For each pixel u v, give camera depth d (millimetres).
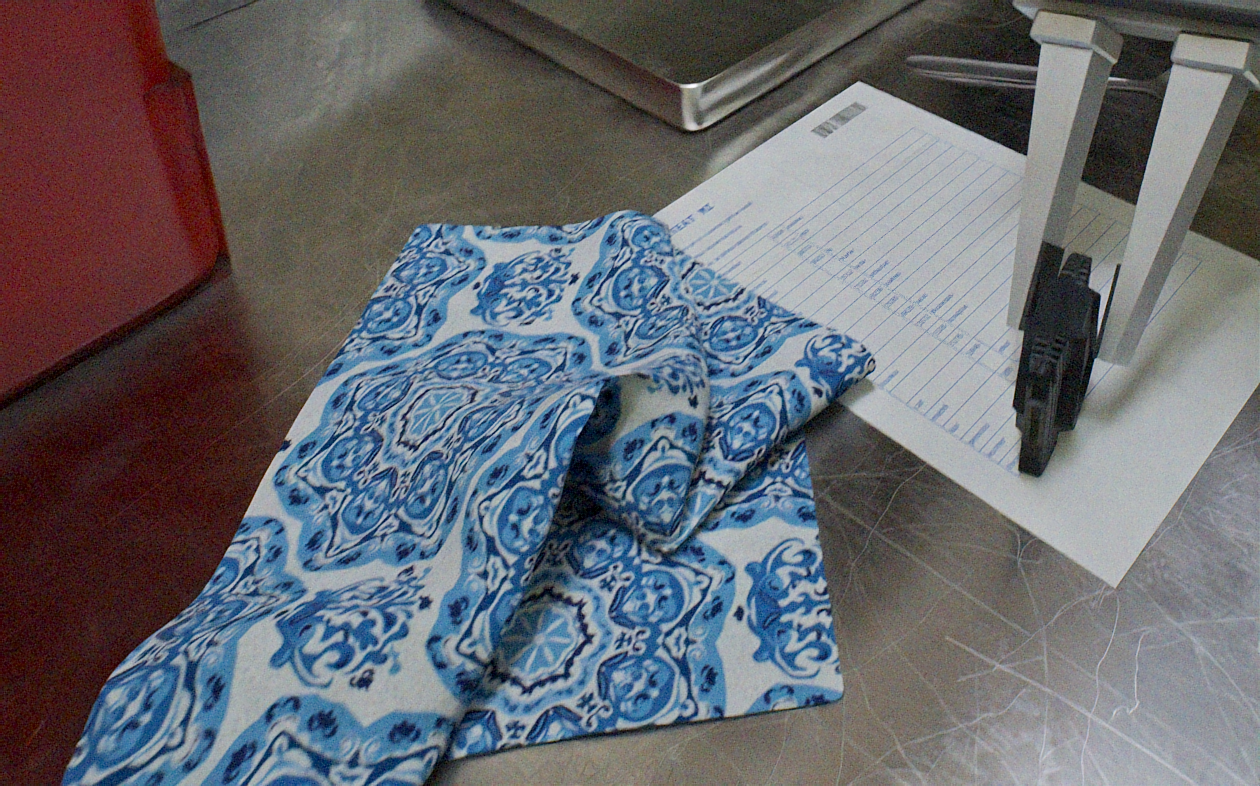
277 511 366
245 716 293
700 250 475
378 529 349
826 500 367
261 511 366
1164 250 378
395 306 448
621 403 351
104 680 324
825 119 558
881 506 364
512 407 355
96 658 330
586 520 361
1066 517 359
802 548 348
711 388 398
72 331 417
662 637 325
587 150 541
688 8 660
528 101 580
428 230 490
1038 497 365
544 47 609
